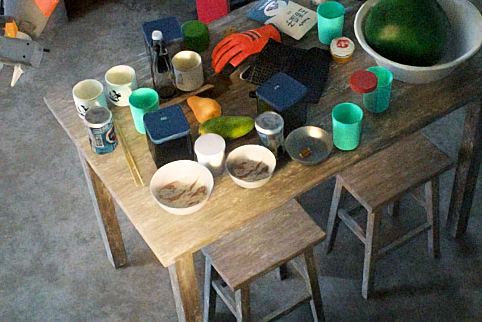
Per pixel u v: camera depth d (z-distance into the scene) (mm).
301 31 2572
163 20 2487
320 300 2714
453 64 2318
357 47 2543
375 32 2360
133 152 2325
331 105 2399
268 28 2555
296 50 2534
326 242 2949
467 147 2695
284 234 2490
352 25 2605
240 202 2199
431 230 2851
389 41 2352
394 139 2320
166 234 2147
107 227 2833
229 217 2171
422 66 2393
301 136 2313
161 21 2484
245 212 2178
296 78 2436
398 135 2320
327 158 2278
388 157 2654
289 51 2532
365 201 2552
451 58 2488
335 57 2495
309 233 2488
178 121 2231
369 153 2295
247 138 2337
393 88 2429
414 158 2646
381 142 2304
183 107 2422
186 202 2203
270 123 2215
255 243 2475
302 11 2613
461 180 2805
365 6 2493
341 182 2626
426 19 2326
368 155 2298
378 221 2640
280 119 2223
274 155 2262
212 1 3042
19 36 2204
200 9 3070
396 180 2595
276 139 2222
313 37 2580
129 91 2373
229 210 2185
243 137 2340
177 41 2436
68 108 2442
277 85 2295
